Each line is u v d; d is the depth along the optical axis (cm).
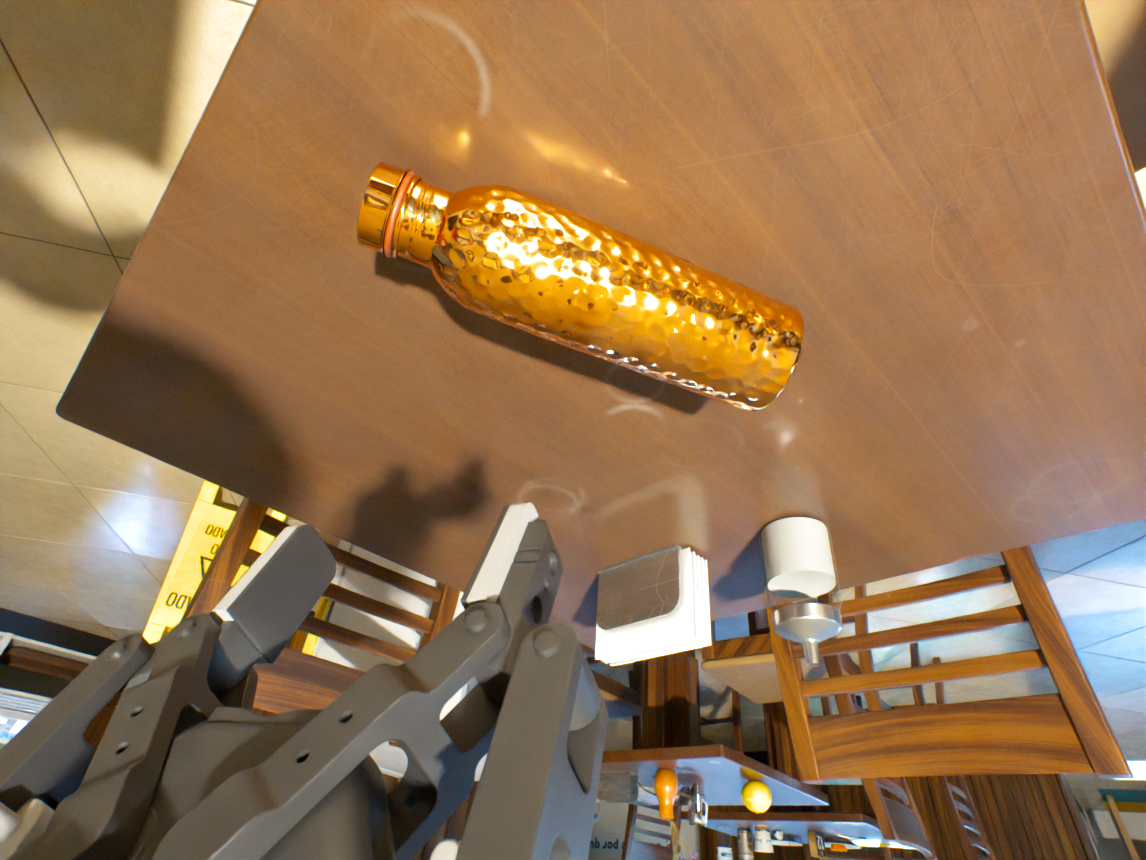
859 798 426.8
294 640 300.4
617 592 73.3
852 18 28.4
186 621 16.0
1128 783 454.9
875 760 93.0
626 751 177.0
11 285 150.3
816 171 34.2
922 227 36.3
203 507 211.1
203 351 50.5
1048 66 29.3
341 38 30.8
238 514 93.9
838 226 36.7
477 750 12.9
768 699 214.6
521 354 47.7
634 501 63.4
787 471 57.0
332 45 31.1
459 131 34.1
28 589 324.6
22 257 142.9
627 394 50.4
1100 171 33.0
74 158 121.4
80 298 151.7
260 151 36.0
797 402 49.4
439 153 35.2
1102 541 200.2
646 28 29.3
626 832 302.1
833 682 100.6
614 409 52.0
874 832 247.9
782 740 289.2
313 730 11.2
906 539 64.9
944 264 38.2
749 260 39.2
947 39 28.7
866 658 202.9
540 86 31.8
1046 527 60.8
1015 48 28.9
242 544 92.0
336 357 49.8
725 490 60.4
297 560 18.7
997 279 38.7
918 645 268.5
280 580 18.0
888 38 28.9
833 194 35.2
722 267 39.8
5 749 14.1
